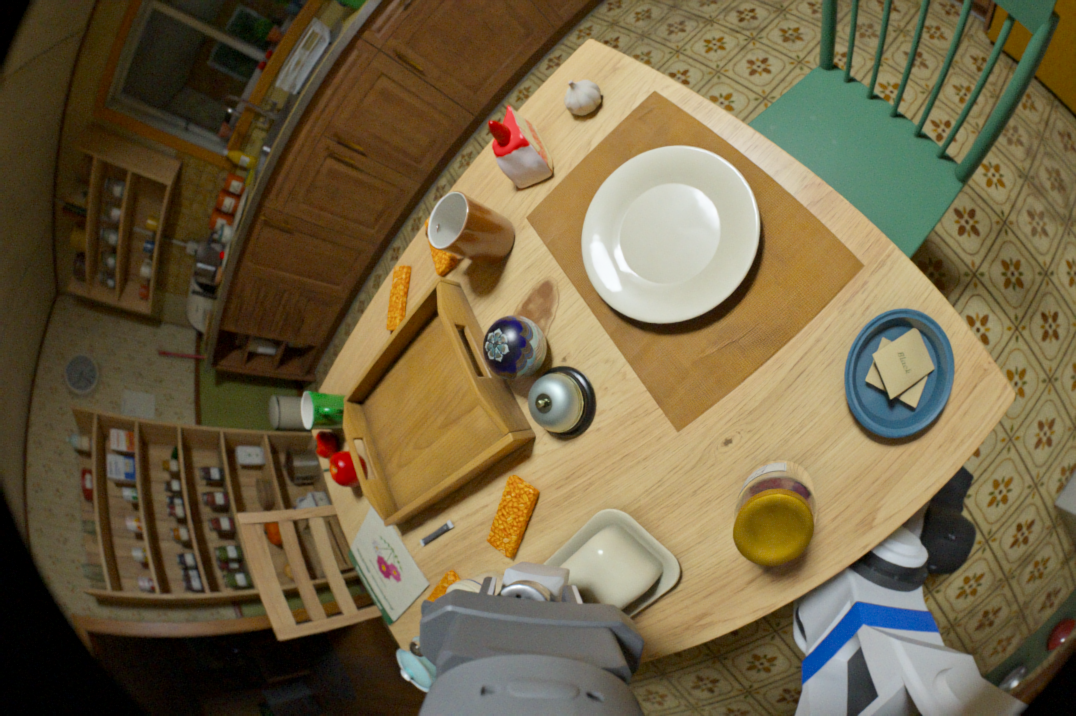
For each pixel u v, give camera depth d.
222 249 1.553
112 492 0.617
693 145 0.414
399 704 1.315
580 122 0.512
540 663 0.084
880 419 0.251
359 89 1.291
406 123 1.548
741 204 0.355
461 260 0.570
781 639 0.682
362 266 1.957
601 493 0.377
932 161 0.473
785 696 0.569
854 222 0.308
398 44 1.252
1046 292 0.508
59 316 0.688
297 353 2.307
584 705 0.063
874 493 0.240
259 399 2.052
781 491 0.221
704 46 1.298
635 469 0.366
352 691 1.610
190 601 0.615
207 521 1.104
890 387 0.241
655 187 0.420
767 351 0.329
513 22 1.462
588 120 0.505
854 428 0.269
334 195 1.561
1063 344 0.438
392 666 1.417
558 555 0.366
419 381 0.551
